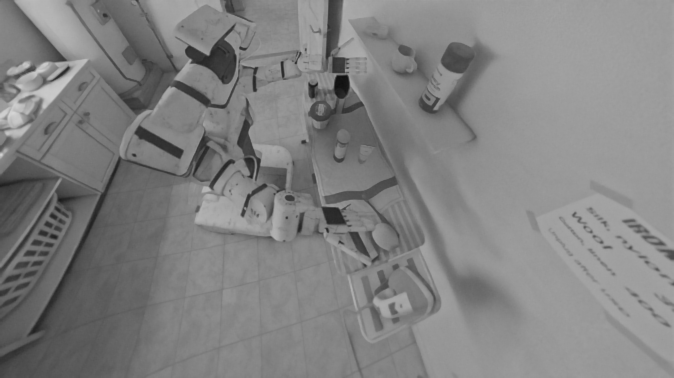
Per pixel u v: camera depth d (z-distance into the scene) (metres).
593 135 0.281
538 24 0.354
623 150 0.249
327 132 1.008
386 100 1.014
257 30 3.262
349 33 1.424
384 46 0.838
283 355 0.845
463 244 0.575
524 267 0.392
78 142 1.221
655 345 0.251
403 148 0.900
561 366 0.345
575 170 0.306
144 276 1.050
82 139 1.255
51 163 1.018
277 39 3.070
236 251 1.188
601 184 0.273
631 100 0.239
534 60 0.367
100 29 1.611
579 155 0.300
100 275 1.032
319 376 0.798
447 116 0.571
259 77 0.859
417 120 0.563
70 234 1.096
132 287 1.006
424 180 0.764
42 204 0.954
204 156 0.606
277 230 0.480
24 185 0.978
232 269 1.114
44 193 0.996
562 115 0.325
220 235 1.253
